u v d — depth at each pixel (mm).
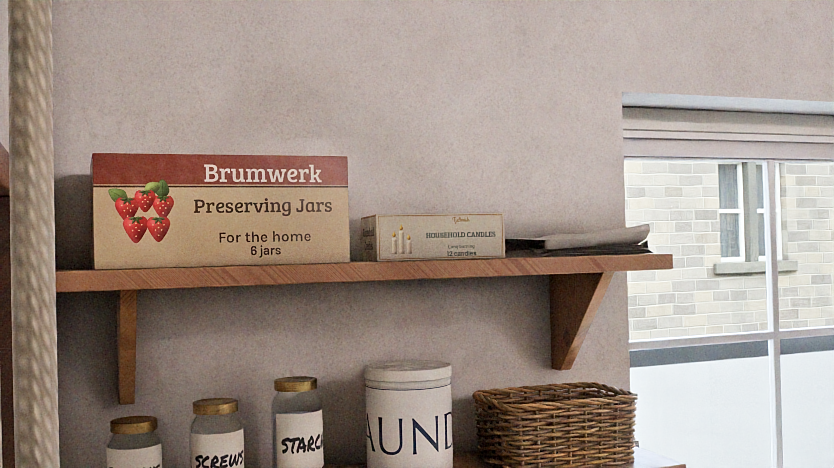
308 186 1232
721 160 1936
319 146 1452
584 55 1628
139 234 1149
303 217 1228
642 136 1836
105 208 1135
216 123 1396
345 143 1467
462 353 1528
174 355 1364
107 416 1327
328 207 1241
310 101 1449
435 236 1332
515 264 1319
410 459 1289
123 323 1194
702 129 1889
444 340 1517
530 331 1574
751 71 1759
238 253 1195
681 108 1875
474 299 1538
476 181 1546
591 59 1632
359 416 1462
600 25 1641
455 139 1535
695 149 1899
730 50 1742
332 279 1223
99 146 1334
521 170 1577
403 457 1290
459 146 1537
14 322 192
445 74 1532
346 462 1452
